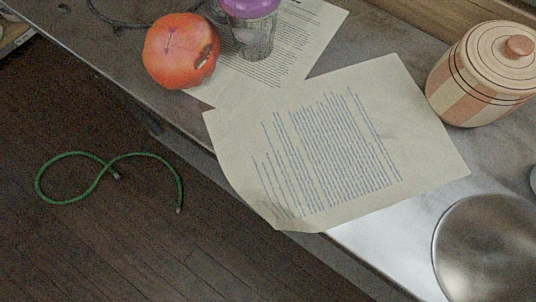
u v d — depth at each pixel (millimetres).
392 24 499
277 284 1161
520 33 357
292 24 498
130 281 1166
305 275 1172
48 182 1294
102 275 1173
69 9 505
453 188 409
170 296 1148
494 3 397
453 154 424
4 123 1384
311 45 485
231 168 421
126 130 1371
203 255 1196
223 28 496
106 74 469
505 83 337
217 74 467
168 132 1151
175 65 403
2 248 1206
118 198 1271
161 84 427
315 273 1174
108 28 498
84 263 1187
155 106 451
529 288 311
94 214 1249
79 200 1268
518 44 332
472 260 348
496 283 329
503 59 344
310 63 474
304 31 494
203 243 1211
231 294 1150
